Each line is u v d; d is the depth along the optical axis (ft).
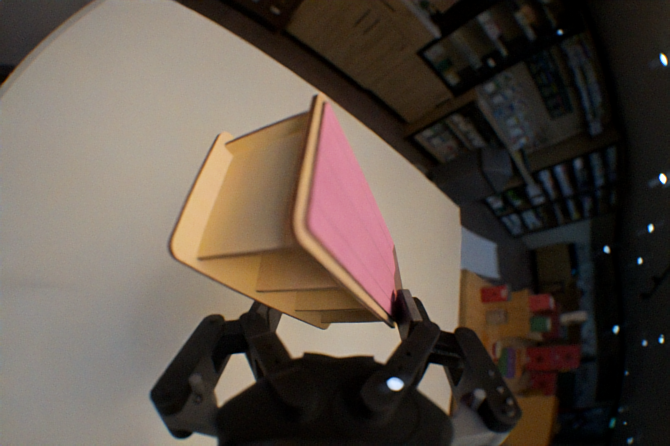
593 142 6.921
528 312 3.533
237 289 0.368
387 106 8.001
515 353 3.962
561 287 13.054
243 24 5.379
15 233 0.681
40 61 0.778
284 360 0.302
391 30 5.351
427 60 6.022
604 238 13.502
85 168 0.963
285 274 0.396
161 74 1.295
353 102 7.176
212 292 1.242
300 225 0.219
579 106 6.495
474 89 6.434
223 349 0.390
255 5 5.078
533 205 10.871
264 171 0.338
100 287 0.916
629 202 8.049
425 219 2.629
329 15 5.259
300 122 0.341
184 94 1.372
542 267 16.153
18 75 0.680
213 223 0.326
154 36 1.292
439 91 6.823
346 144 0.378
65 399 0.650
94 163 0.996
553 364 4.329
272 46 5.787
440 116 7.285
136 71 1.195
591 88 5.272
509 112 7.253
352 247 0.325
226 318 1.250
